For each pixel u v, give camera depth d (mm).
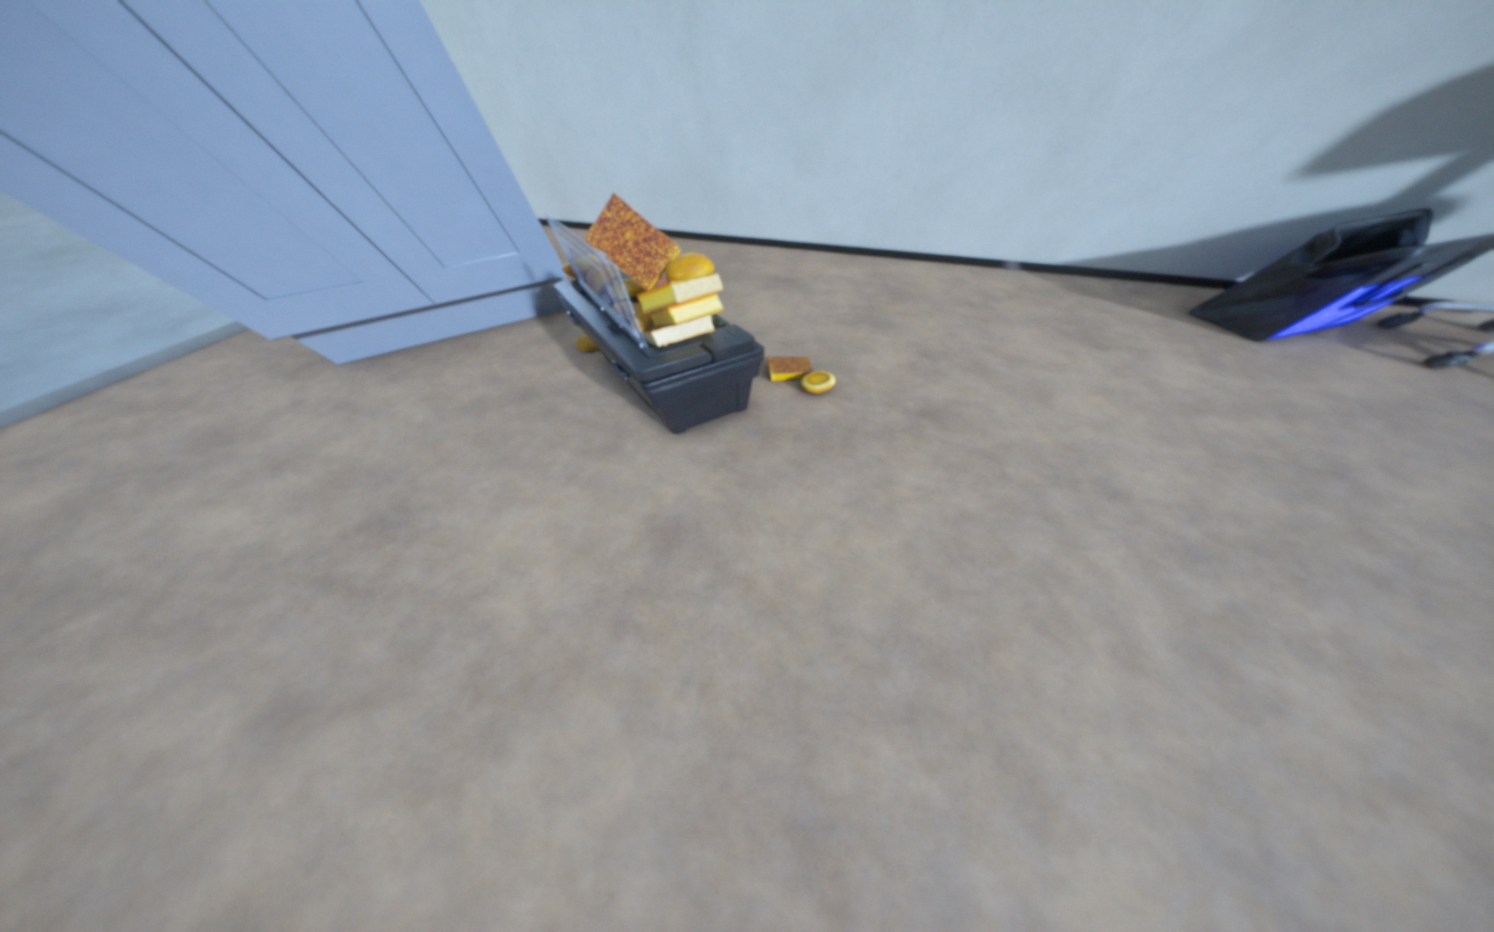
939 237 1040
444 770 345
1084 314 889
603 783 337
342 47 440
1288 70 634
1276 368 736
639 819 321
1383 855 301
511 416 674
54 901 295
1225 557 473
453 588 461
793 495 548
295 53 429
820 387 671
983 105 774
